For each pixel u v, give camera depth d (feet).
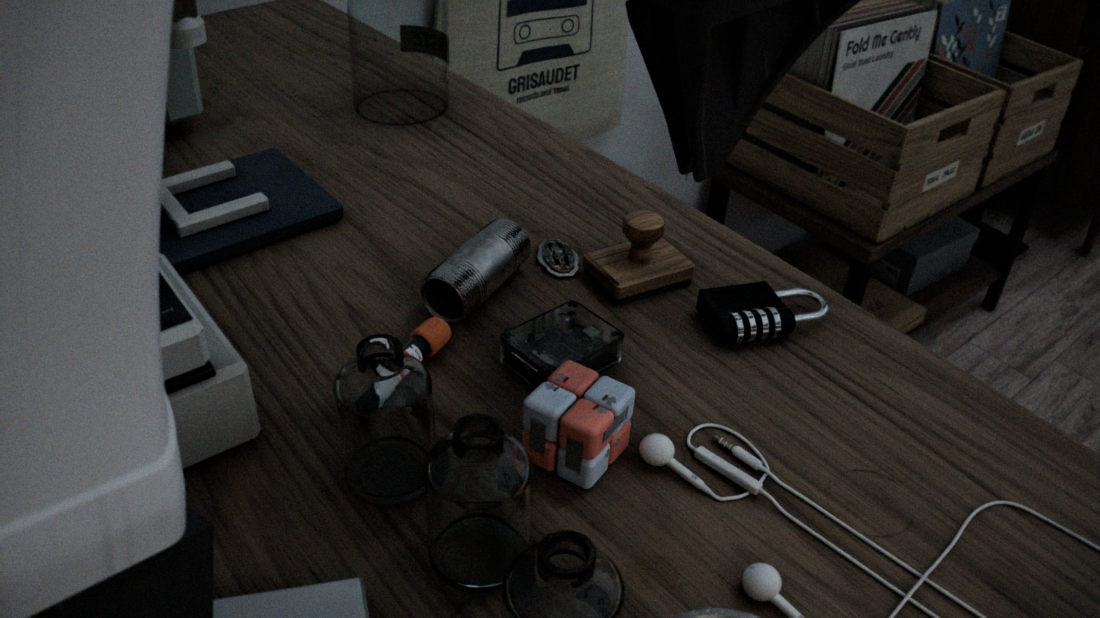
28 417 0.513
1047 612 1.222
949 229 6.603
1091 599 1.242
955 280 6.695
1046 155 6.126
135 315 0.565
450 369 1.599
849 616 1.214
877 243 4.932
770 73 1.250
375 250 1.896
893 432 1.527
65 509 0.543
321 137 2.320
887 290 6.332
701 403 1.564
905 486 1.423
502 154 2.288
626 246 1.865
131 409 0.580
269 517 1.300
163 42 0.508
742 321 1.672
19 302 0.487
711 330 1.719
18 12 0.422
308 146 2.275
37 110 0.454
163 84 0.522
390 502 1.324
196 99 2.240
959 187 5.320
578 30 4.235
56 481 0.538
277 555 1.245
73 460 0.547
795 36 1.232
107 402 0.562
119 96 0.495
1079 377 6.425
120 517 0.580
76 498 0.552
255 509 1.310
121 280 0.546
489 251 1.726
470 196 2.103
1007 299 7.229
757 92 1.259
